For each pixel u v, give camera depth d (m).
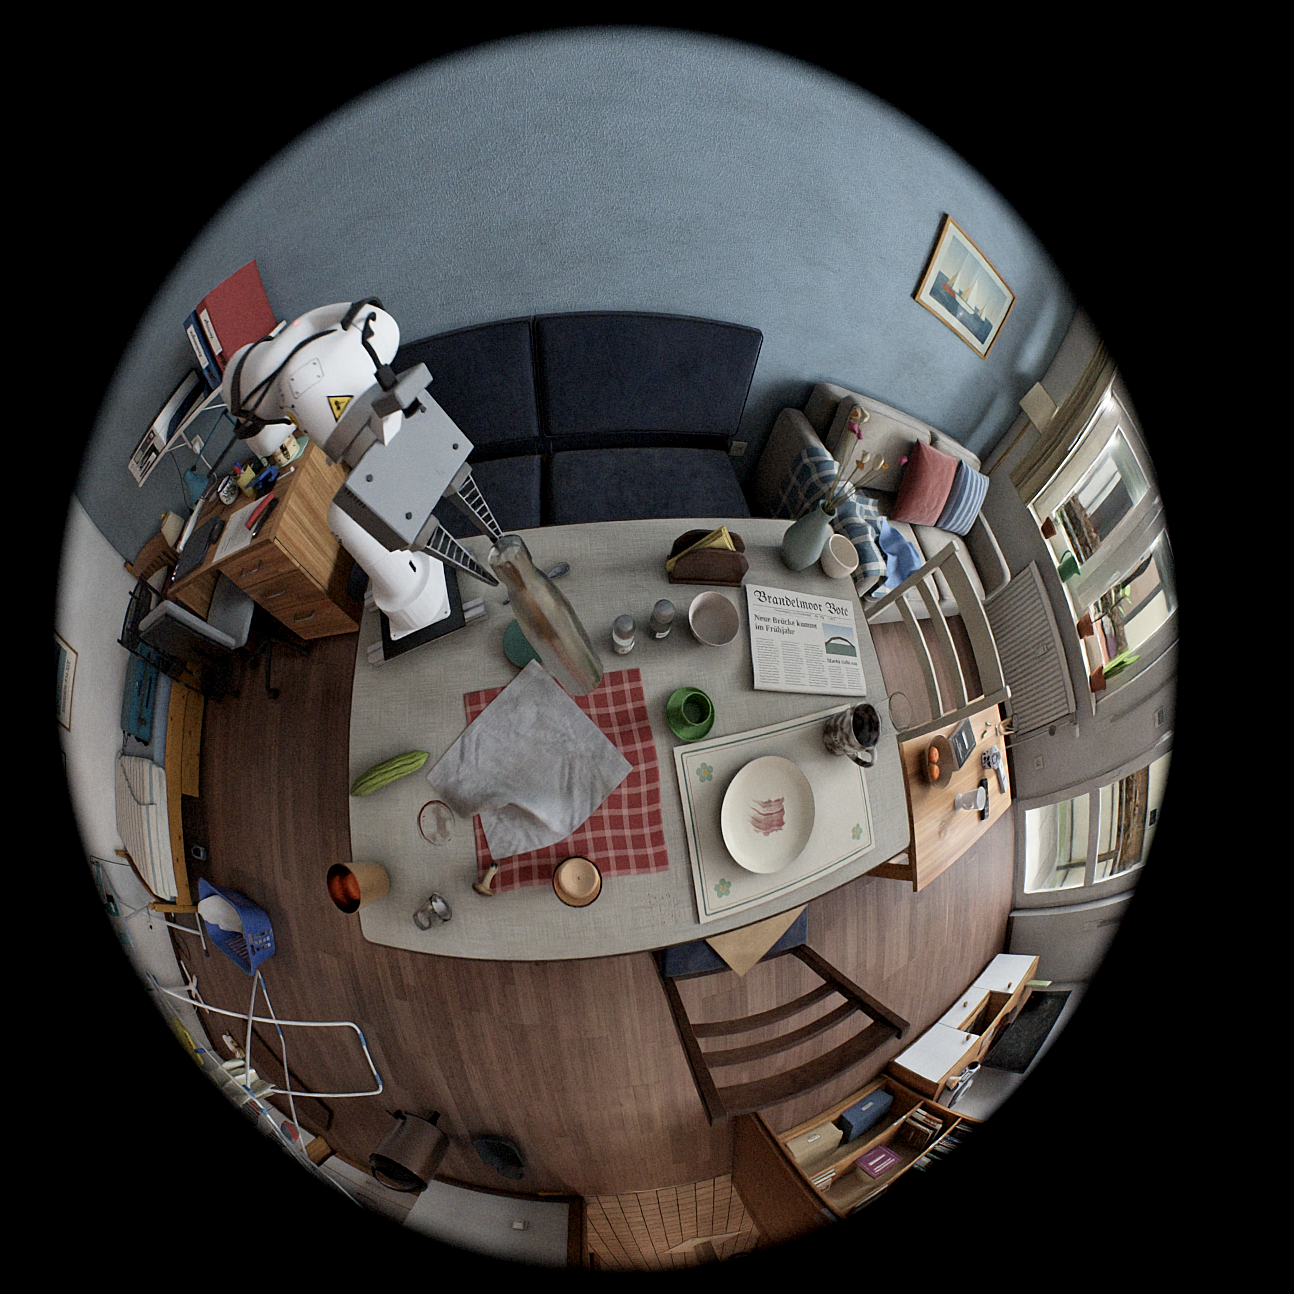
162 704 0.736
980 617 0.585
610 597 0.682
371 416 0.201
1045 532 0.879
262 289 0.313
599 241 0.663
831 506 0.593
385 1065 0.682
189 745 0.930
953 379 0.896
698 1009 0.959
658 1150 0.612
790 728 0.609
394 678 0.600
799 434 1.171
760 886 0.510
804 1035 0.384
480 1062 0.798
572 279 0.775
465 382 0.936
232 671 1.172
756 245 0.648
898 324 0.770
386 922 0.443
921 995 0.851
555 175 0.436
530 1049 0.856
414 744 0.563
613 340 0.905
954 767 0.894
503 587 0.677
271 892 0.903
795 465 1.204
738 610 0.690
